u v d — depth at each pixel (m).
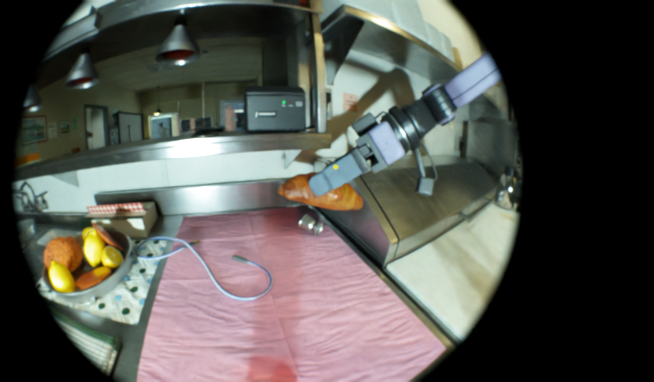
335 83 0.699
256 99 0.472
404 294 0.285
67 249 0.281
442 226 0.407
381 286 0.304
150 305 0.266
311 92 0.689
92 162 0.379
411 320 0.202
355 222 0.491
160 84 5.026
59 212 0.567
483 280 0.195
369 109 0.758
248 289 0.338
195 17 0.463
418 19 0.408
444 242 0.382
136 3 0.283
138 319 0.225
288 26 0.588
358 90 0.725
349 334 0.215
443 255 0.334
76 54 0.385
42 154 1.555
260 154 0.716
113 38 0.418
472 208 0.468
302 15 0.495
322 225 0.528
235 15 0.490
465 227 0.415
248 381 0.151
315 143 0.493
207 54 3.308
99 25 0.268
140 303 0.263
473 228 0.393
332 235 0.517
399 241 0.359
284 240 0.509
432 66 0.591
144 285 0.313
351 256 0.416
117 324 0.198
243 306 0.295
